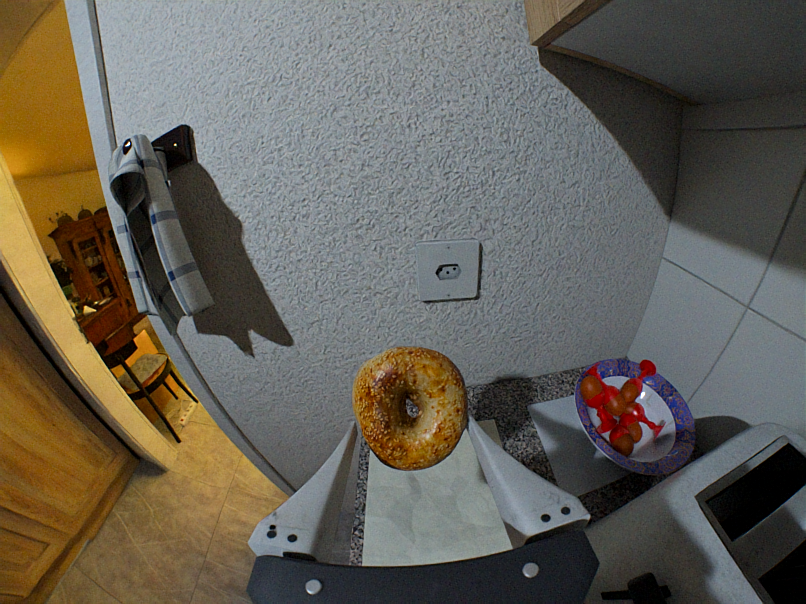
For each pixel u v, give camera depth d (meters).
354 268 0.355
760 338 0.134
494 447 0.134
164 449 0.990
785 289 0.102
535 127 0.254
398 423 0.168
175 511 0.758
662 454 0.213
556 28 0.134
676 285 0.300
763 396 0.121
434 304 0.383
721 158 0.156
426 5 0.175
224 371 0.463
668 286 0.321
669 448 0.213
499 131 0.261
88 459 0.586
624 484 0.226
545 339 0.421
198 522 0.747
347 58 0.215
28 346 0.415
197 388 0.479
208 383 0.488
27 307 0.367
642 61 0.132
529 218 0.317
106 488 0.622
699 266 0.241
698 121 0.170
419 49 0.210
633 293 0.373
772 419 0.104
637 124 0.225
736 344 0.172
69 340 0.539
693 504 0.074
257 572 0.051
